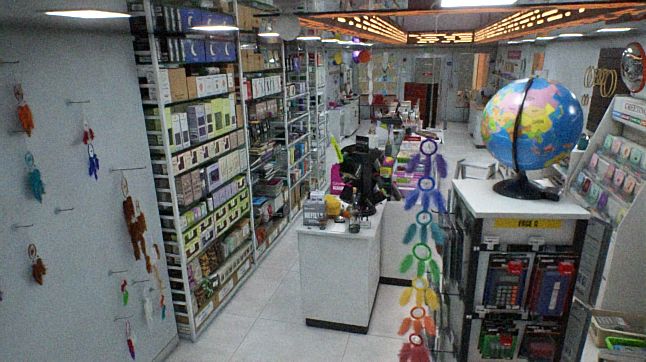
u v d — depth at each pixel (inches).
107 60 89.64
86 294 88.04
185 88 111.42
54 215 79.22
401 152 212.60
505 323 50.87
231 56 135.64
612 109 149.82
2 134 68.65
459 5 46.25
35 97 73.93
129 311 101.45
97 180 89.00
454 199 59.19
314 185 250.55
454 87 495.26
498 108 49.42
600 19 70.60
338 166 143.28
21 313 73.92
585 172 155.85
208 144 124.95
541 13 95.50
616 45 162.01
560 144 47.09
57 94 78.22
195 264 123.79
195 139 119.82
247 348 120.83
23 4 41.09
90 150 84.02
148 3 41.54
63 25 69.02
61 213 80.72
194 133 119.29
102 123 89.37
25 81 71.94
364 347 120.55
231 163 140.10
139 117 100.58
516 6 48.26
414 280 40.54
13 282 72.11
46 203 77.39
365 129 464.01
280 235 191.94
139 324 105.41
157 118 102.93
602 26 95.18
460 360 54.84
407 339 123.65
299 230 118.07
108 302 94.41
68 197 82.06
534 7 49.19
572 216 47.35
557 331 50.81
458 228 52.77
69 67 80.42
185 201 114.69
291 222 206.17
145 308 102.74
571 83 211.59
